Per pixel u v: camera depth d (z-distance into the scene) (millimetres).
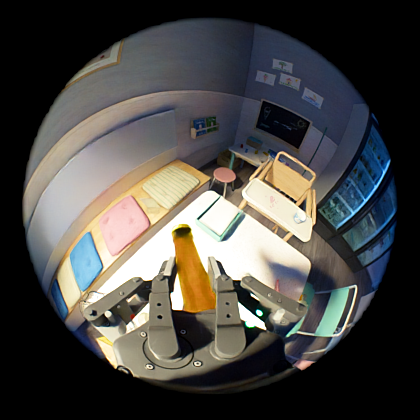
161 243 367
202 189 1039
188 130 1074
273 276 322
